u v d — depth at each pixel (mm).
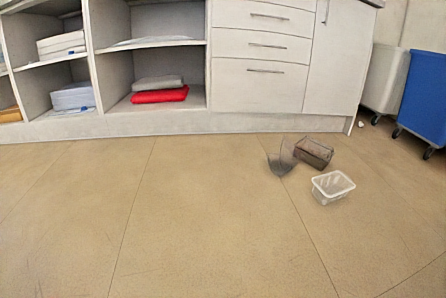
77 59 1228
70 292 314
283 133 1155
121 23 1027
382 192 671
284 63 891
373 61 1277
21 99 775
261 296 370
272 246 497
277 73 916
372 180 748
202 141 1028
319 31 812
